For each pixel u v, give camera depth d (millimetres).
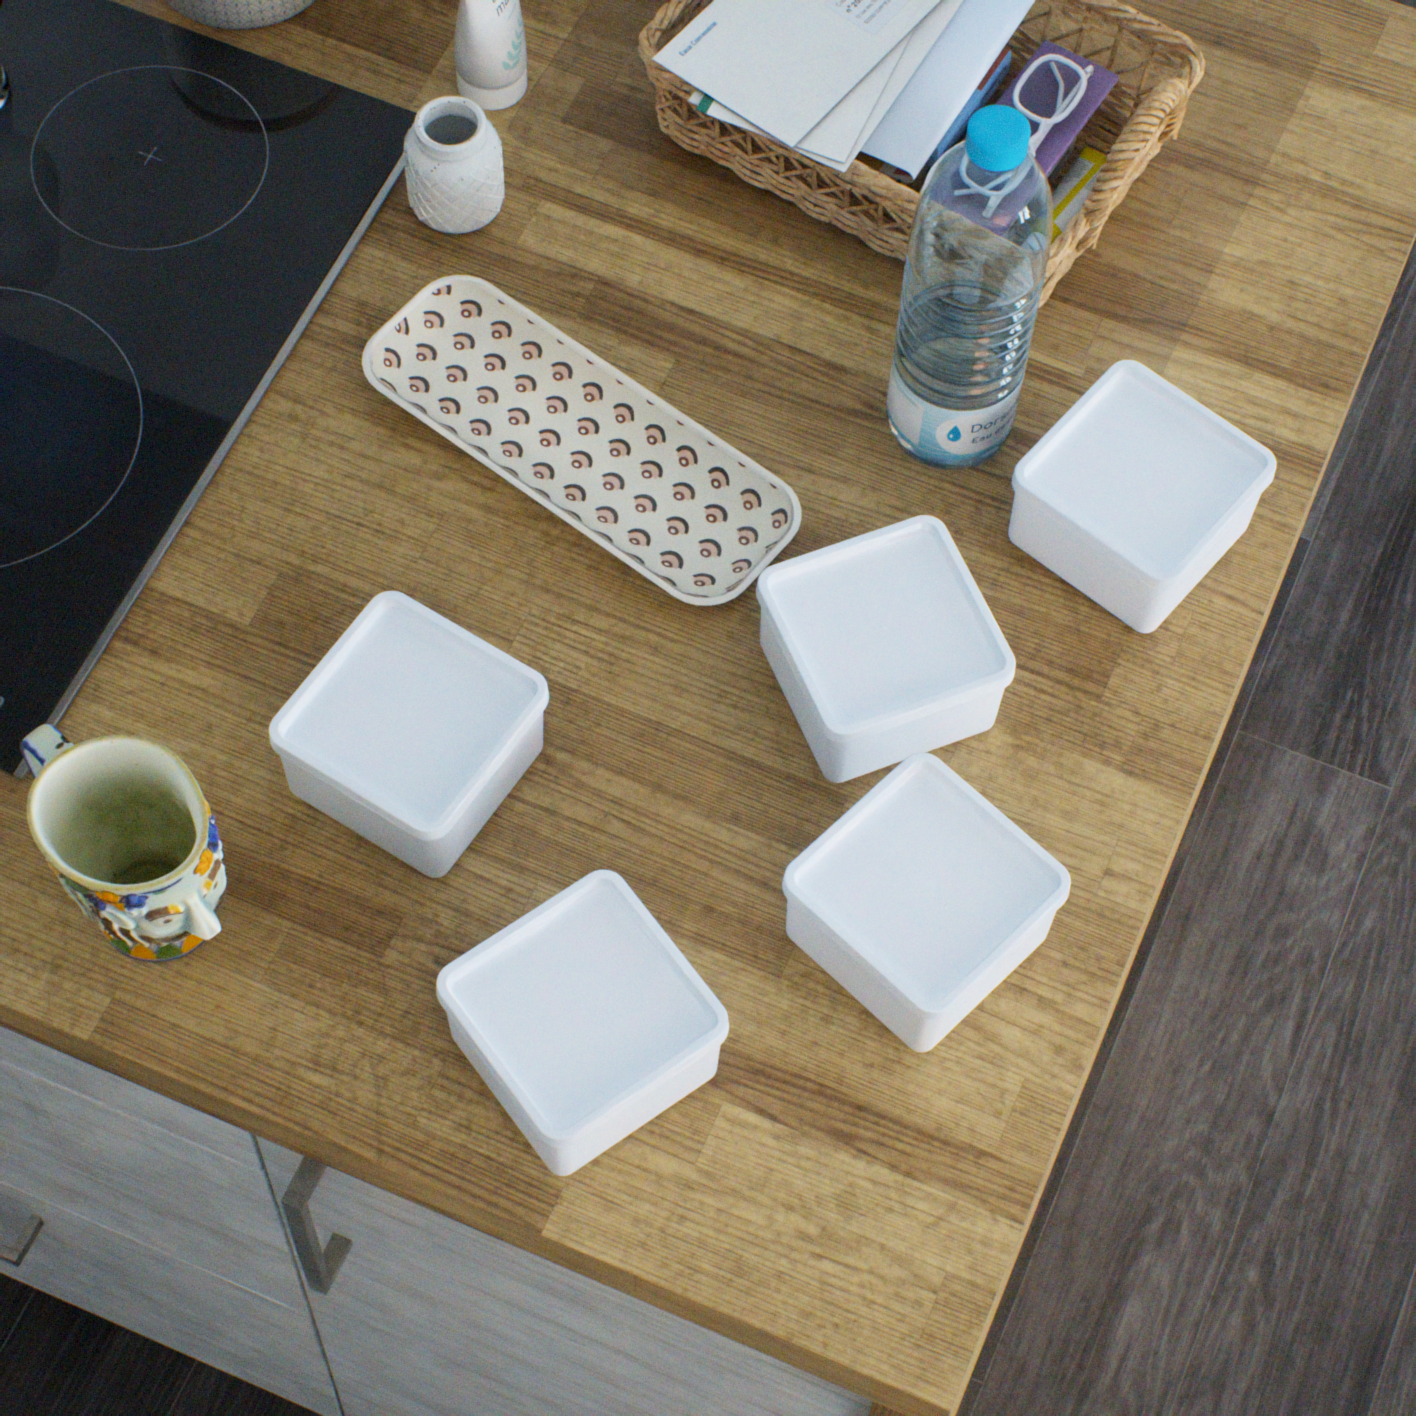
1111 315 1804
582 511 1711
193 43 1883
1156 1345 2404
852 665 1599
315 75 1879
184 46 1882
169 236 1807
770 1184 1520
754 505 1717
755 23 1792
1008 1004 1574
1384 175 1865
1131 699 1670
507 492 1726
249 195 1824
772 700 1662
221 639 1671
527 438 1738
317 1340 2016
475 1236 1636
